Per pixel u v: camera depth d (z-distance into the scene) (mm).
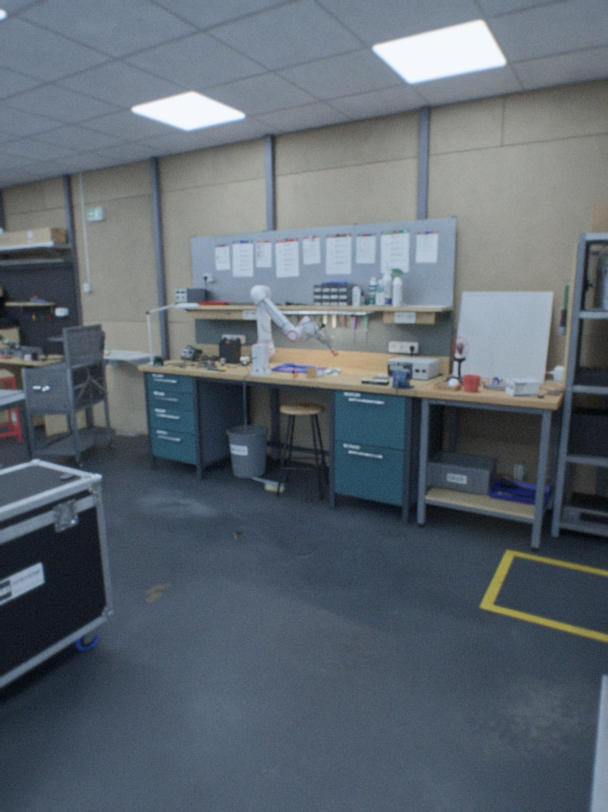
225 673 2155
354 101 3585
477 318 3757
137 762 1737
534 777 1662
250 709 1964
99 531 2219
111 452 5170
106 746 1800
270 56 2867
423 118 3684
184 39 2655
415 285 3902
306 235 4275
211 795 1619
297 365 4284
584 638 2336
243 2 2315
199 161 4781
